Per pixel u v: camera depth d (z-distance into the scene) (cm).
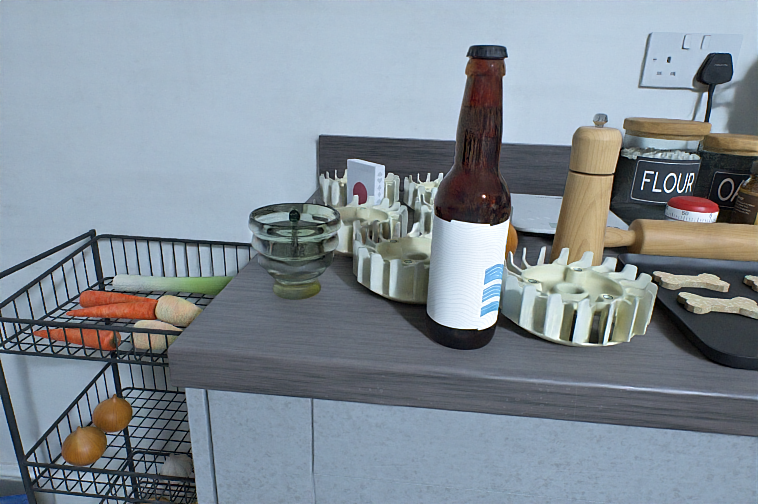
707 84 83.5
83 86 95.4
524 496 44.4
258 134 95.2
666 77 84.5
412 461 43.0
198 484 46.1
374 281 47.1
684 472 40.8
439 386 37.8
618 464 41.1
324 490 46.4
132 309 87.0
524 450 41.6
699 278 54.0
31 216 105.6
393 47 87.9
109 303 91.2
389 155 92.3
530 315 41.1
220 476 45.6
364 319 44.8
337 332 42.4
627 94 86.8
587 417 37.5
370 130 93.0
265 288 50.5
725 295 51.8
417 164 92.4
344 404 41.7
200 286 97.2
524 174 91.1
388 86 90.1
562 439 40.9
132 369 116.4
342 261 58.4
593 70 86.1
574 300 43.2
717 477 40.7
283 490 45.5
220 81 92.6
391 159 92.5
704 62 82.6
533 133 90.4
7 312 114.4
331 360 38.3
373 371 37.9
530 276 47.3
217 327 42.5
